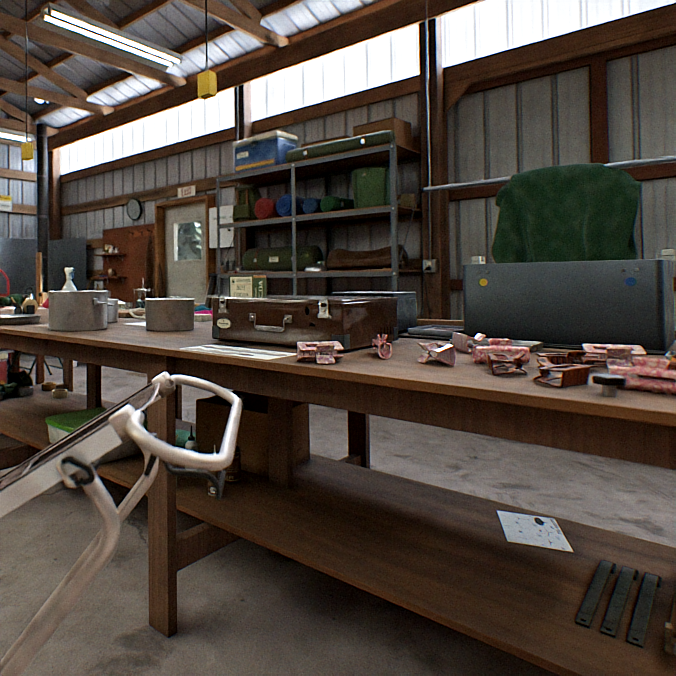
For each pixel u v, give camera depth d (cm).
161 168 700.2
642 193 360.9
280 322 149.0
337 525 169.1
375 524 169.5
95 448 73.5
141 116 696.8
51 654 150.2
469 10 432.6
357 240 501.4
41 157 791.0
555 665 107.4
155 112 676.9
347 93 511.8
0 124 806.9
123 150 761.6
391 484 202.3
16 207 831.6
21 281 818.7
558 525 167.4
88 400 292.4
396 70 475.6
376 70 489.3
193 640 155.4
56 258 851.0
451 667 143.5
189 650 151.3
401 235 471.4
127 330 204.3
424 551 152.4
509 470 289.9
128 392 504.1
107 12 581.1
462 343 134.9
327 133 524.9
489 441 341.8
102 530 74.0
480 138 433.2
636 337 134.1
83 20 363.6
